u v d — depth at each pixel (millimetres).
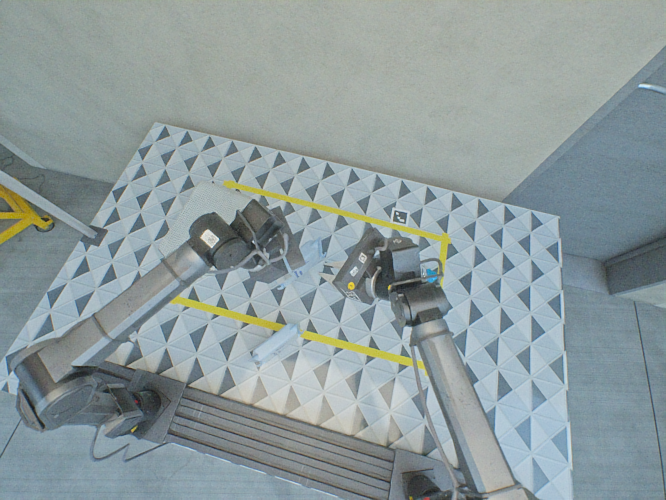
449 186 1174
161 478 1311
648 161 1096
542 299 912
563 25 635
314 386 808
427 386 813
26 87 1230
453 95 831
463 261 953
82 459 1332
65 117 1354
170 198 1018
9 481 1298
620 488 1334
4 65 1144
